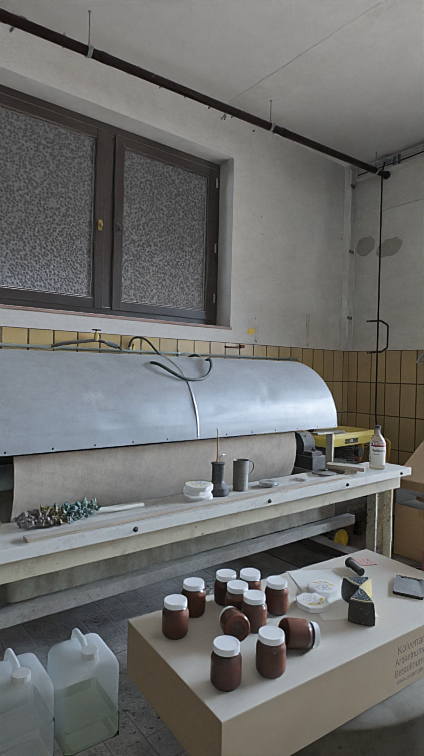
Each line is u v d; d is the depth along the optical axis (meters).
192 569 2.050
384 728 1.416
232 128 3.659
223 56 2.983
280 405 2.561
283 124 3.783
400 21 2.649
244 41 2.843
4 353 1.901
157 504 1.872
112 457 1.996
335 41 2.821
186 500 1.940
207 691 1.249
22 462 1.773
